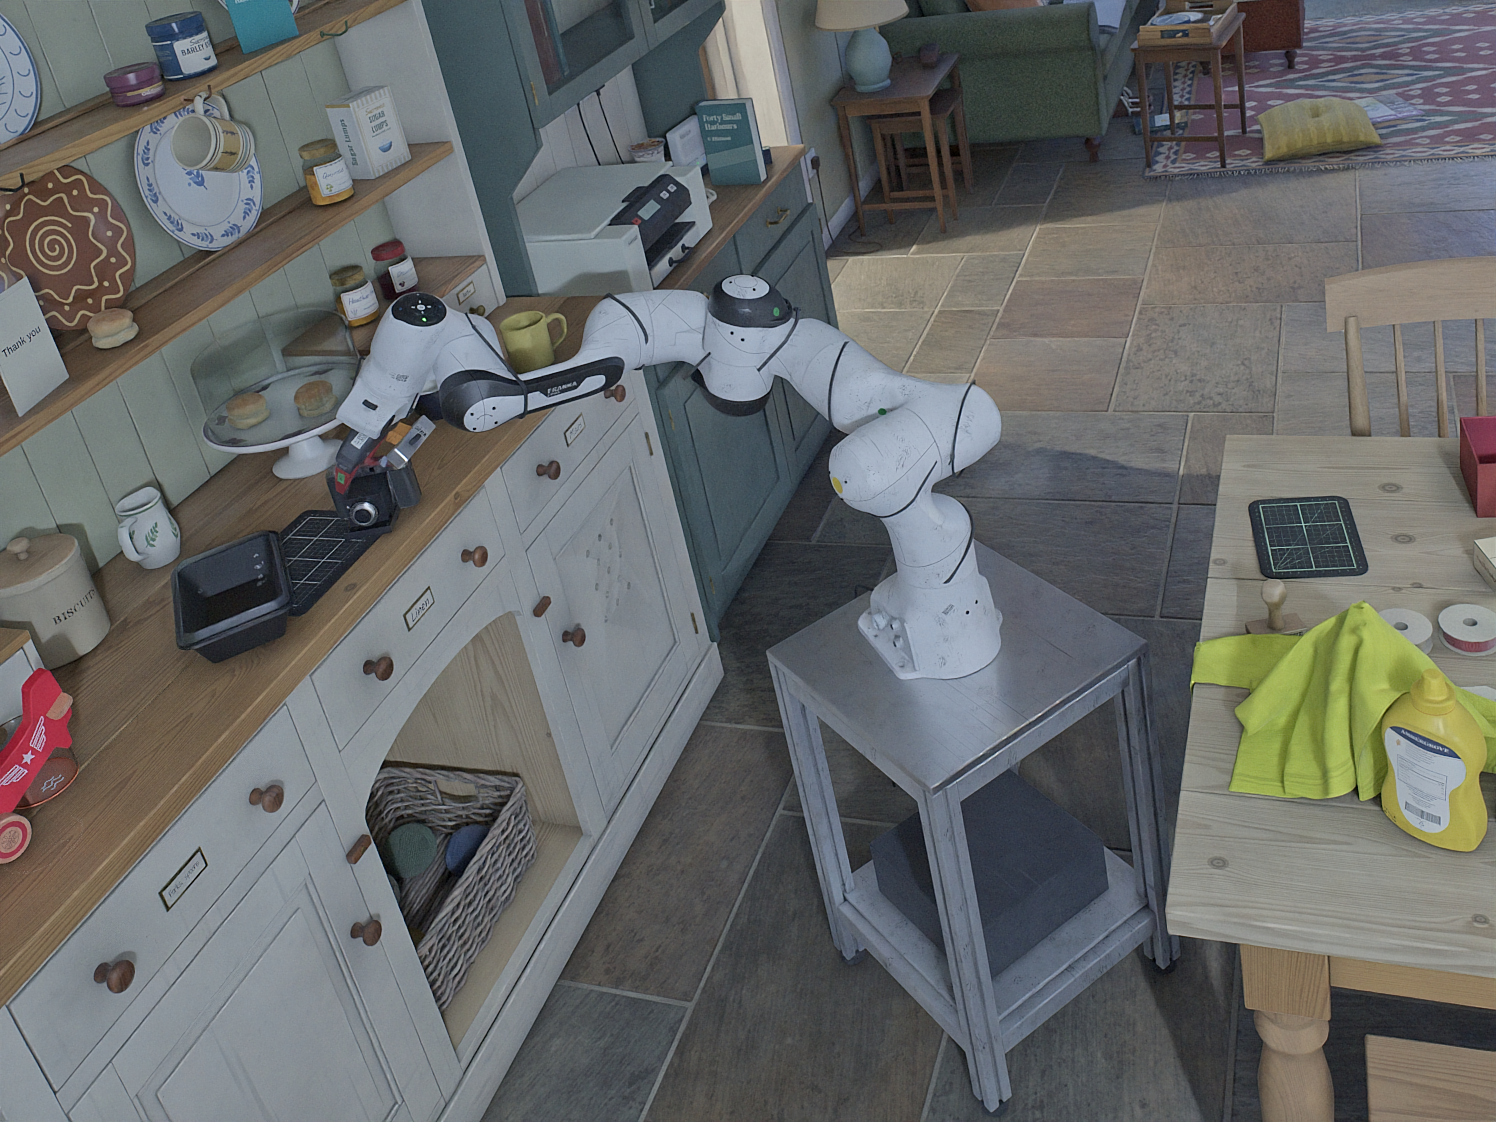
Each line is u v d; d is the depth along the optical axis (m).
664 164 3.207
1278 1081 1.533
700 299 2.122
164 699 1.792
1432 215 4.509
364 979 1.960
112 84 2.009
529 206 3.105
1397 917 1.355
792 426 3.565
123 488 2.166
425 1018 2.084
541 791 2.564
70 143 1.873
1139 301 4.332
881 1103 2.097
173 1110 1.650
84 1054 1.535
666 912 2.496
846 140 5.052
